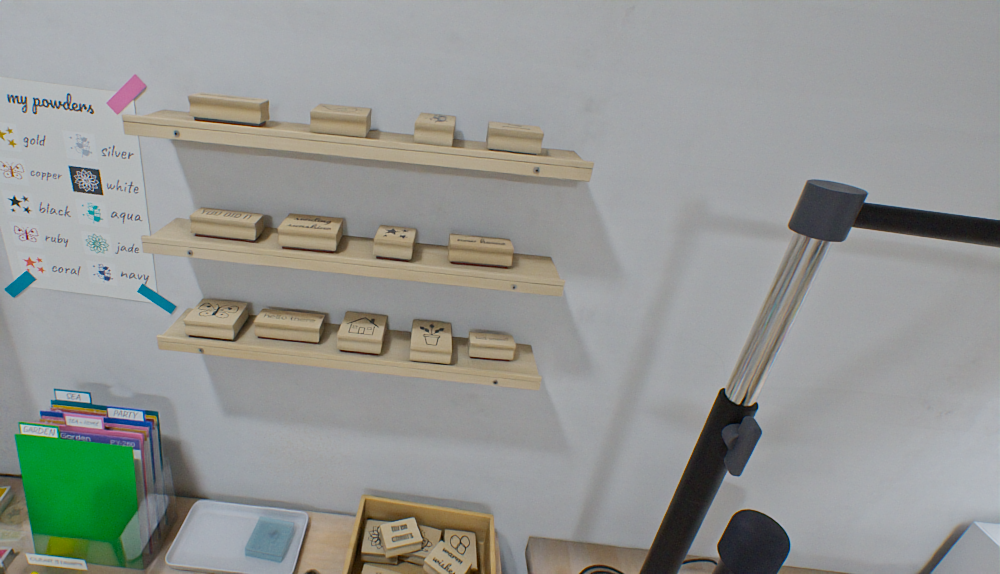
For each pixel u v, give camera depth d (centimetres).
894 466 68.2
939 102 48.8
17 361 69.4
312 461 74.2
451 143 46.8
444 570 65.1
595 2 46.9
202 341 57.0
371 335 57.7
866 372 62.2
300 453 73.6
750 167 52.5
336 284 61.3
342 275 60.7
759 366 34.9
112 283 63.0
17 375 70.5
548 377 65.3
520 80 50.2
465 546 71.0
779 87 49.1
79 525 65.0
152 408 71.6
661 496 73.1
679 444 68.8
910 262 55.9
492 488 74.4
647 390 65.3
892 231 30.3
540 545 76.6
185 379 69.0
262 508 75.3
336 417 70.3
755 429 34.3
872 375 62.3
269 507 77.2
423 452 72.1
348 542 73.3
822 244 30.9
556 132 52.2
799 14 46.4
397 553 68.3
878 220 29.9
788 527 74.2
